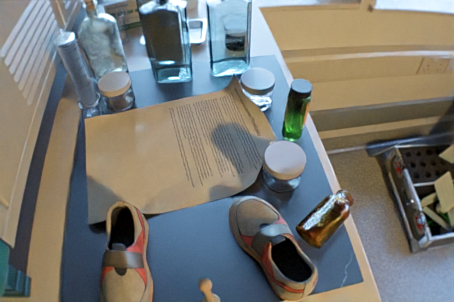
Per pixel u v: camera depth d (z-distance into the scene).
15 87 0.363
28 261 0.384
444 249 1.213
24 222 0.378
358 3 0.937
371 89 1.264
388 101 1.340
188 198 0.439
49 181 0.465
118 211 0.401
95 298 0.354
